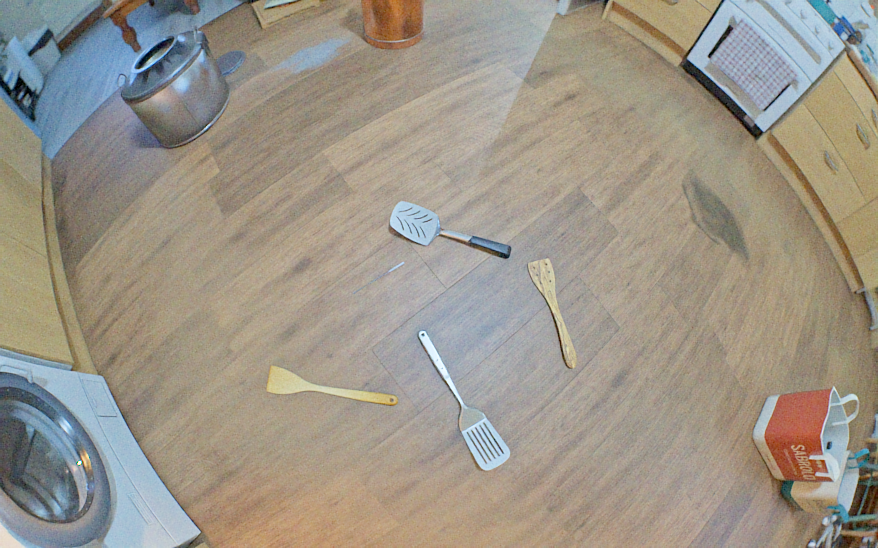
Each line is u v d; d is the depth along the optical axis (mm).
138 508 472
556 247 924
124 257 840
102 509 341
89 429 499
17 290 431
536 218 948
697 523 678
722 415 790
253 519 654
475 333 841
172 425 706
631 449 762
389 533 677
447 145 1008
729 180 1086
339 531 669
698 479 727
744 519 663
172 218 892
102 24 1515
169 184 930
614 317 872
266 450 719
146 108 749
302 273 863
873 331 906
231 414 737
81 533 238
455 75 1115
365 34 1129
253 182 940
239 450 711
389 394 776
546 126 1062
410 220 896
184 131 924
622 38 1333
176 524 547
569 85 1146
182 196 917
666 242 958
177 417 715
